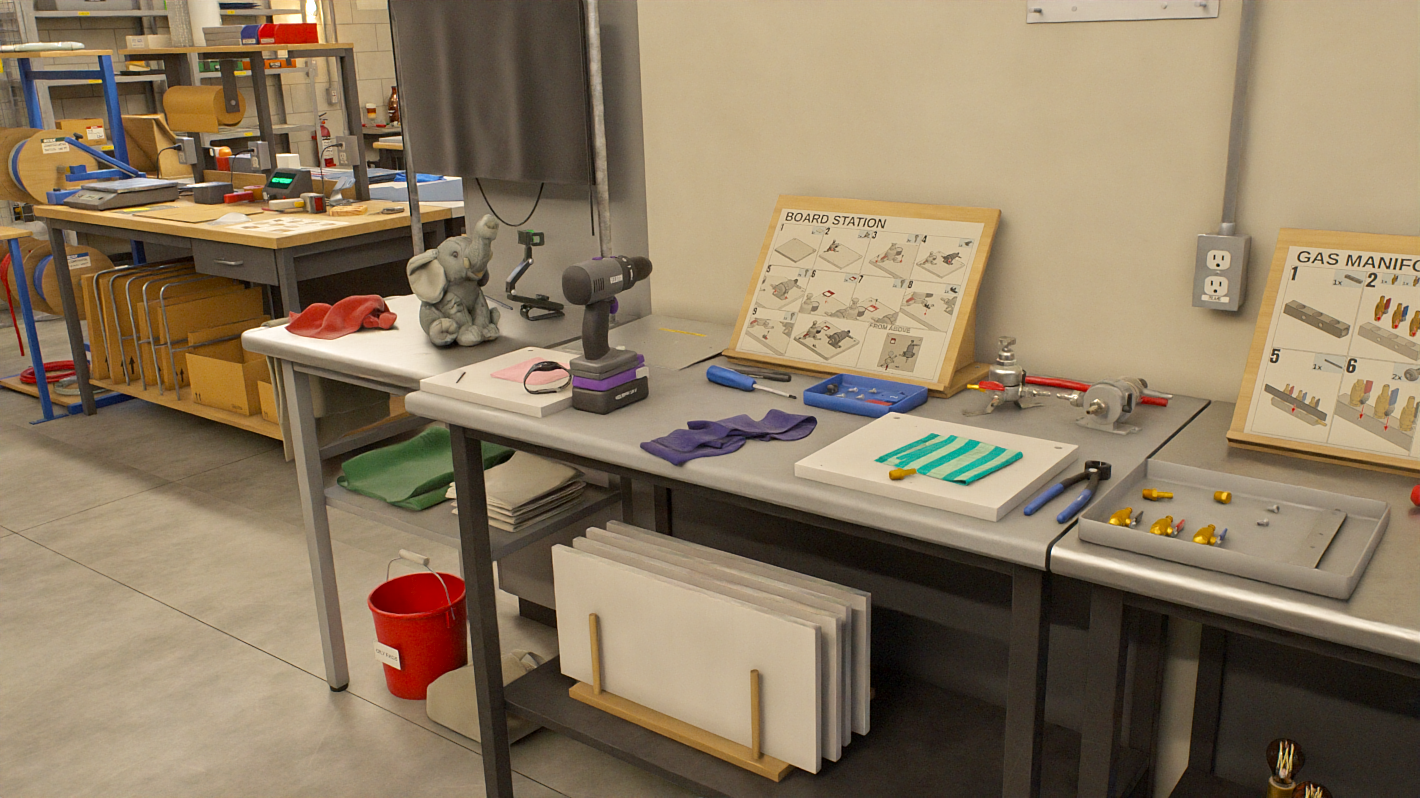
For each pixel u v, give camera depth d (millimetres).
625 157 2610
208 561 3663
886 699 2334
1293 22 1759
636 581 2227
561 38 2475
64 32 7340
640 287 2680
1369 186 1754
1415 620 1241
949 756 2146
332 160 8865
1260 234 1861
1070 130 1998
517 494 2568
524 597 3218
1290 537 1438
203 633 3216
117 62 7622
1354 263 1733
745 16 2322
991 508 1516
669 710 2263
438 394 2136
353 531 3852
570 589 2347
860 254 2189
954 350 2026
